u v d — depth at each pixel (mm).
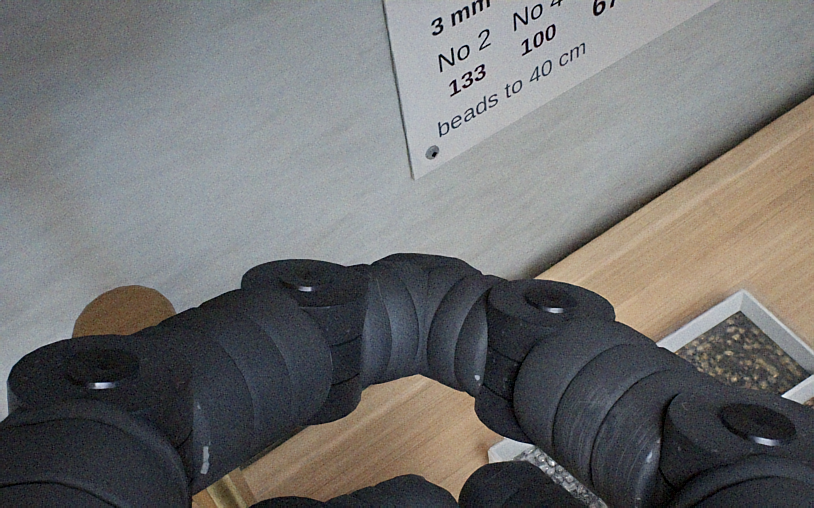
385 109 339
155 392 96
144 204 304
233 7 279
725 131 482
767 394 107
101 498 81
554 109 393
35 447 85
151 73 277
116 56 267
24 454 84
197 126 297
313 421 126
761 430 98
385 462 411
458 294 131
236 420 106
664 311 445
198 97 291
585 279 415
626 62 401
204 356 106
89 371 98
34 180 276
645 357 113
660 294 451
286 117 315
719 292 447
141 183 298
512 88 367
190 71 284
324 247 364
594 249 421
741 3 423
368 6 307
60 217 289
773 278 448
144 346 105
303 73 308
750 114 486
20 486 79
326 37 305
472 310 129
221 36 283
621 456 105
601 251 420
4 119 260
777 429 99
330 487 398
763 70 468
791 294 442
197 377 103
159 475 89
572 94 394
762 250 458
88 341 105
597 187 446
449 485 407
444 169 376
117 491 82
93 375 97
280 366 113
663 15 393
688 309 444
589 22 369
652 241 428
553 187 426
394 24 315
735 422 99
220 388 105
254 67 296
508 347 124
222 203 322
